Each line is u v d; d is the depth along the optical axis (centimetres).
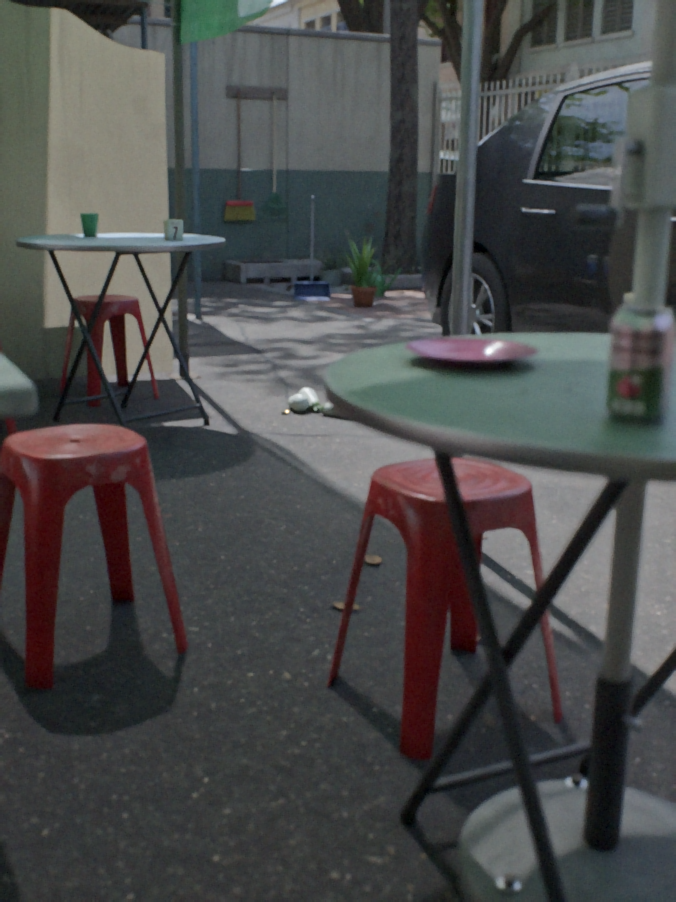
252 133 1003.4
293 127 1019.1
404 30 944.1
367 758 183.3
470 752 185.7
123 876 151.3
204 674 213.5
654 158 122.3
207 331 685.3
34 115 473.7
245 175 1010.0
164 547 219.4
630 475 95.9
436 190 562.8
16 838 159.6
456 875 152.6
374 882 150.9
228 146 996.6
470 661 220.9
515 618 243.0
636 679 213.8
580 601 253.3
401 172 973.5
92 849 157.3
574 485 349.7
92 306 455.6
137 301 467.7
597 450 96.7
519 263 482.2
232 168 1003.1
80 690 206.0
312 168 1036.9
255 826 163.6
